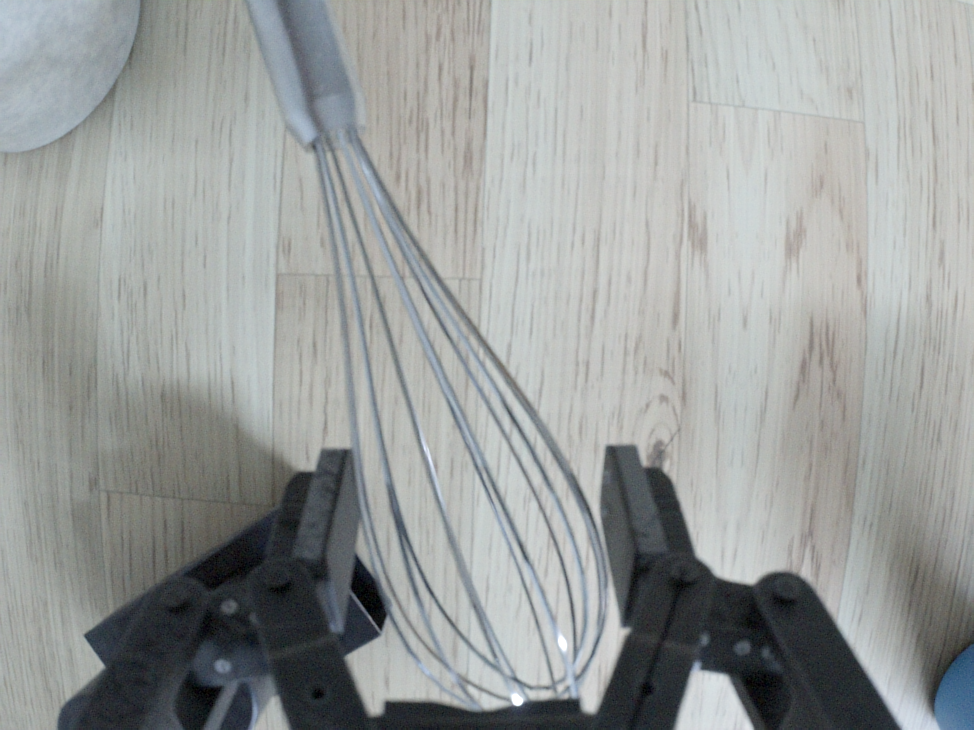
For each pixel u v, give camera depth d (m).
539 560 0.260
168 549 0.261
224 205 0.256
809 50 0.253
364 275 0.257
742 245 0.256
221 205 0.256
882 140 0.254
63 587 0.262
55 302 0.257
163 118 0.255
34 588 0.262
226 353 0.258
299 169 0.256
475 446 0.158
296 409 0.259
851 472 0.259
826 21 0.253
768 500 0.259
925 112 0.254
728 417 0.258
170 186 0.256
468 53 0.254
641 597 0.127
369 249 0.257
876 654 0.262
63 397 0.259
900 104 0.254
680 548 0.144
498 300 0.257
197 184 0.256
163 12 0.253
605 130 0.255
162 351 0.258
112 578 0.261
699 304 0.257
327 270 0.257
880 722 0.099
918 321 0.257
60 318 0.258
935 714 0.256
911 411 0.258
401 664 0.262
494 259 0.257
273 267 0.257
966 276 0.256
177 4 0.253
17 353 0.258
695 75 0.254
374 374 0.258
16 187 0.256
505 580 0.261
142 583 0.261
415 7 0.253
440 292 0.257
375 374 0.258
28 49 0.191
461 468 0.259
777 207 0.255
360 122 0.174
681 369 0.258
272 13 0.168
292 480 0.163
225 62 0.254
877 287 0.256
